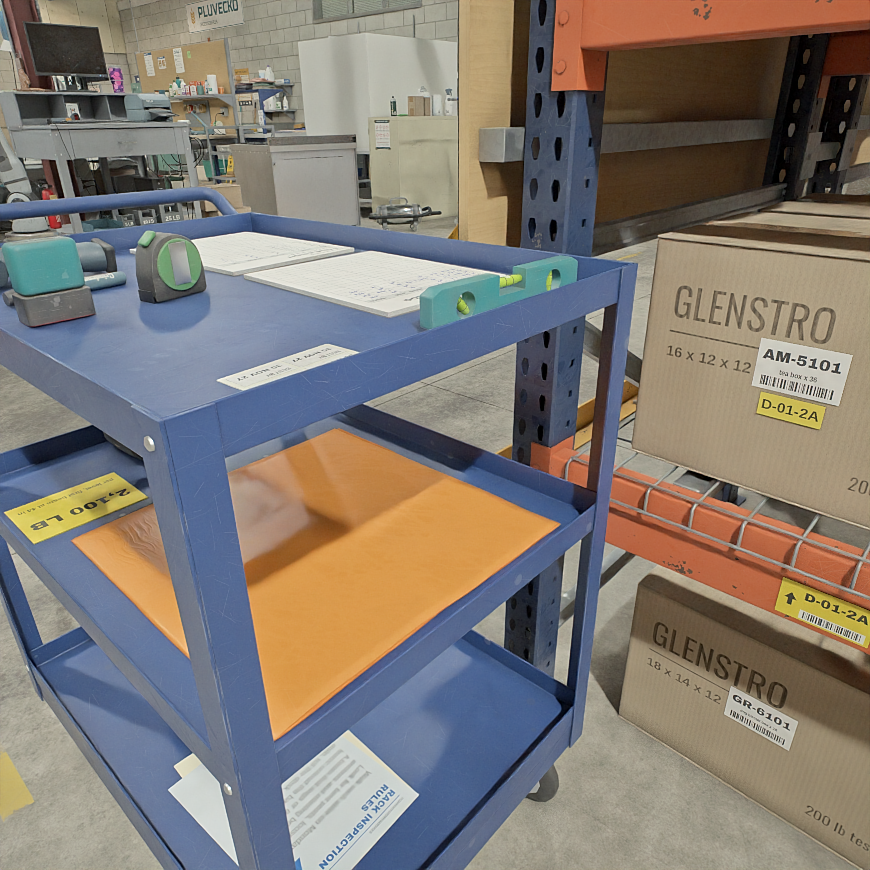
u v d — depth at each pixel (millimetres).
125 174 5244
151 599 735
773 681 1004
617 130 1042
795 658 966
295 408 433
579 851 1035
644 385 958
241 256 957
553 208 879
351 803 899
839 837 1010
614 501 952
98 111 4649
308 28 10670
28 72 4479
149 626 700
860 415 773
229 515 414
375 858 833
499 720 1020
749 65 1440
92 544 832
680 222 1207
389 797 906
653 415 964
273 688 616
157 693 576
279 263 911
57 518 892
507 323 583
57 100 4384
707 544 886
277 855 552
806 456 831
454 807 893
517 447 1067
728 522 855
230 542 421
